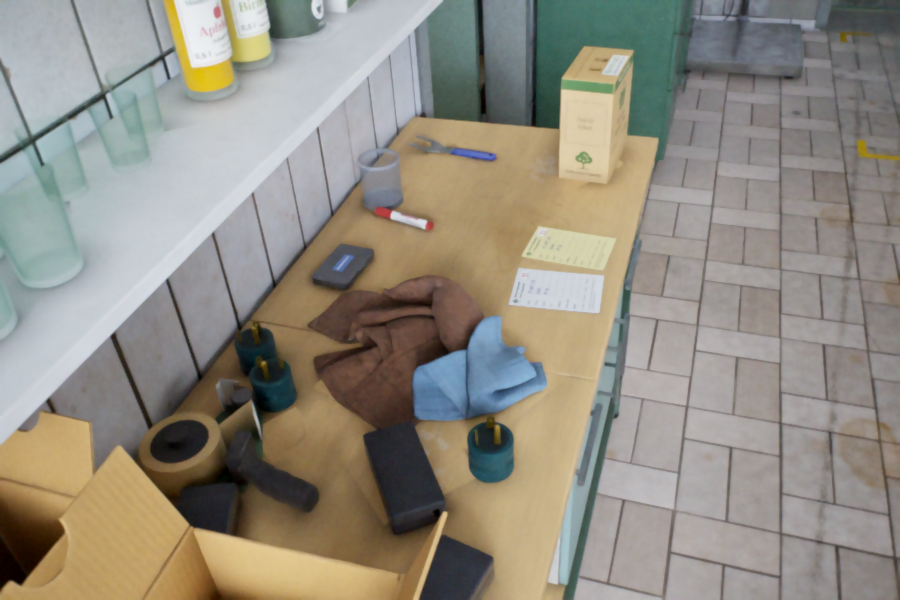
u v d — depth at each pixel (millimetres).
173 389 1191
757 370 2371
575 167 1616
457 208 1572
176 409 1206
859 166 3283
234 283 1310
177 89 1044
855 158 3337
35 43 860
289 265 1481
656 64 2978
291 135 915
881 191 3123
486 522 980
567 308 1302
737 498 2012
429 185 1652
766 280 2714
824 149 3415
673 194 3195
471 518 986
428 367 1135
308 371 1218
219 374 1225
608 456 2144
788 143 3475
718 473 2077
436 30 2990
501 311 1307
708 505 2000
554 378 1174
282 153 899
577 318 1281
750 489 2031
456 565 893
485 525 977
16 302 685
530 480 1027
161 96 1028
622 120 1633
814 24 4527
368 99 1711
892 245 2835
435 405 1128
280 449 1095
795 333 2492
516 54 3000
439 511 973
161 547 597
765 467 2084
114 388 1064
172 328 1167
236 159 874
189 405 1175
